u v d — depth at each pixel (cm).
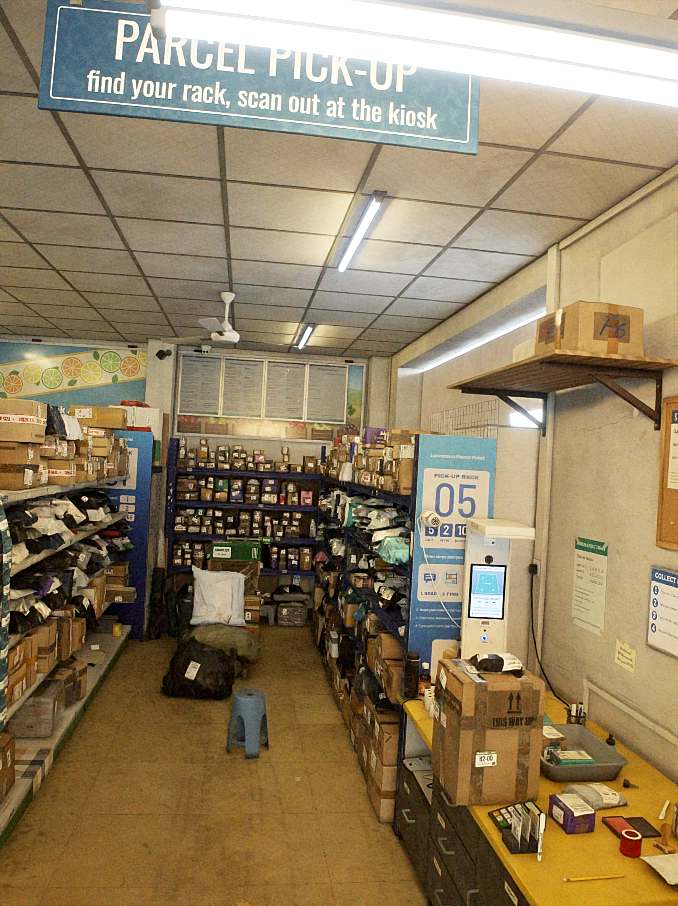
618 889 173.2
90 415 545.6
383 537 399.5
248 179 296.5
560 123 232.4
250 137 256.4
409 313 548.3
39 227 373.5
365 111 145.2
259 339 707.0
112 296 538.7
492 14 89.9
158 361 735.4
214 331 486.2
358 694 429.4
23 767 340.2
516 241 359.3
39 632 370.8
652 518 265.5
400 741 332.9
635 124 229.0
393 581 413.1
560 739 252.7
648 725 256.4
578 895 170.3
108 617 616.4
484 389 355.1
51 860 289.8
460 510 332.3
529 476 371.4
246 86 141.7
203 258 421.7
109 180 303.7
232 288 494.1
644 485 272.2
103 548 532.3
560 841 196.5
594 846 194.2
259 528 737.0
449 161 268.4
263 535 745.0
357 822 339.1
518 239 356.0
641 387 277.8
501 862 198.7
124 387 759.4
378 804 342.8
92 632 606.3
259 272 448.4
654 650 258.7
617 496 291.9
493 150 256.4
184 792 360.0
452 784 219.3
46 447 364.3
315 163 277.0
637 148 246.2
